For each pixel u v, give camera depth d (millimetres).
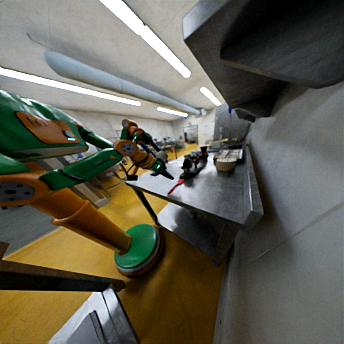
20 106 197
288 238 175
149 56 1755
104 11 1100
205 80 2788
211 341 405
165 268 656
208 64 217
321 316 100
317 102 189
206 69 233
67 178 167
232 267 524
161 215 910
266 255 229
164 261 695
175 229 750
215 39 162
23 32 1182
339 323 86
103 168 198
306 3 124
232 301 385
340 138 127
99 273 679
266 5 126
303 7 126
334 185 119
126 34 1357
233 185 381
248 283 285
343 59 131
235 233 280
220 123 3057
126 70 2006
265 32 150
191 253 719
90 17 1133
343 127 127
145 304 521
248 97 487
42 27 1161
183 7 1160
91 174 190
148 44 1538
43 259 824
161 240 778
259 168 499
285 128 307
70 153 303
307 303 116
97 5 1046
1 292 651
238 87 356
